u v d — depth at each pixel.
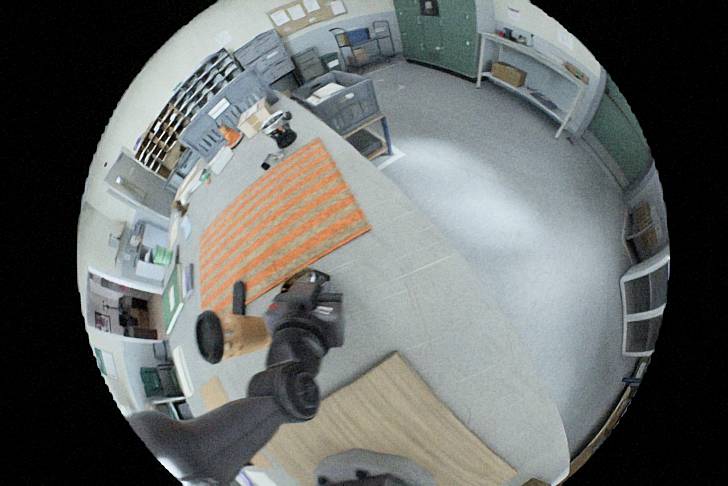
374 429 0.208
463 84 1.517
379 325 0.274
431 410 0.201
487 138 1.200
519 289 0.861
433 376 0.231
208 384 0.312
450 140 1.269
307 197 0.381
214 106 0.487
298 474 0.184
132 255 1.327
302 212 0.371
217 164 0.565
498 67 0.992
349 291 0.301
